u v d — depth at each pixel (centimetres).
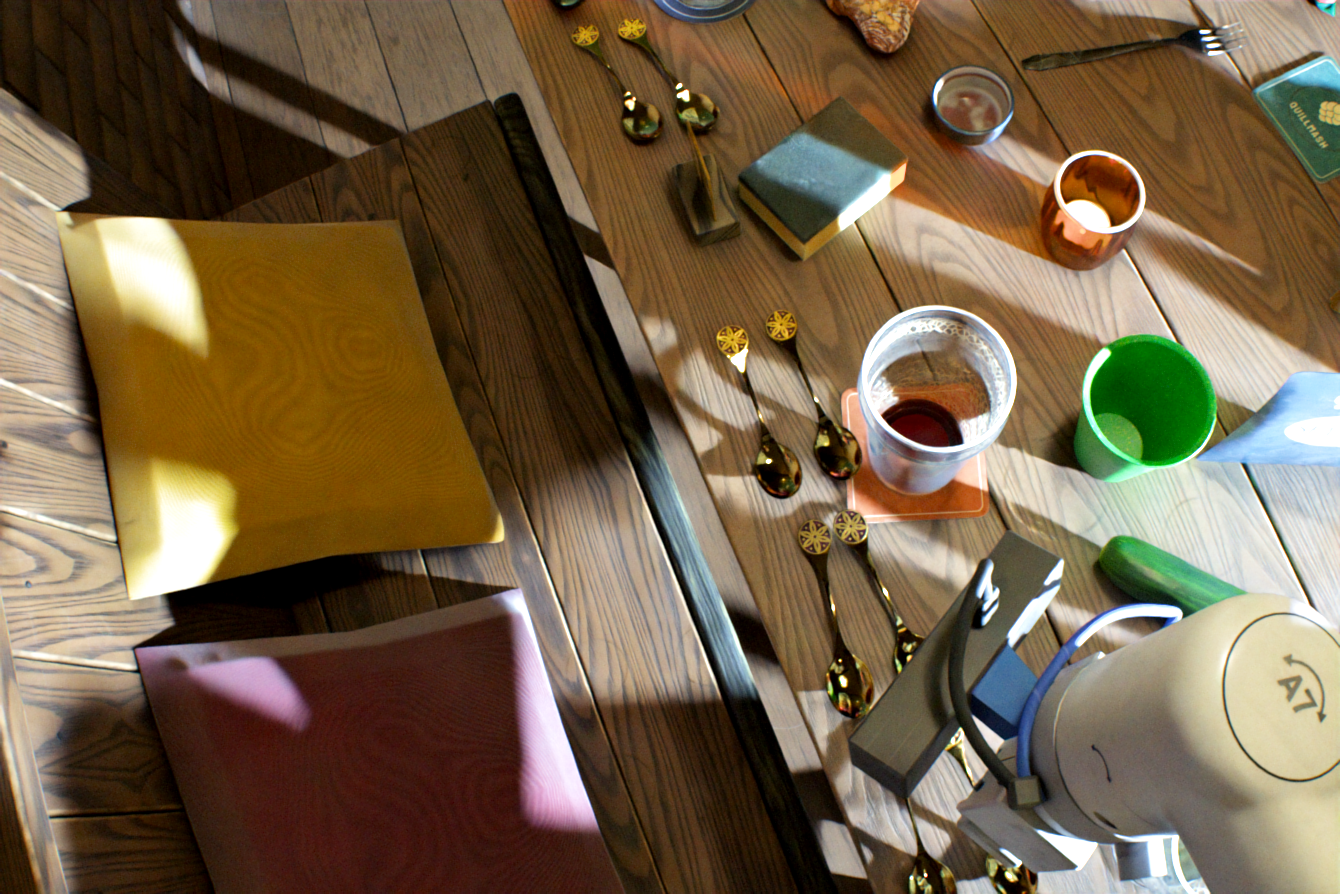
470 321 116.6
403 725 88.4
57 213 95.7
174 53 171.8
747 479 77.5
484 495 107.2
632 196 84.6
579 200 170.0
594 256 167.0
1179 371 66.9
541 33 89.9
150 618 86.6
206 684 81.8
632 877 99.4
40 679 70.6
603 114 86.9
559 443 111.7
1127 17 84.3
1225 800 32.2
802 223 78.5
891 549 75.0
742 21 87.9
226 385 93.5
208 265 97.8
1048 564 48.4
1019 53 84.3
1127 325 77.2
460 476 105.6
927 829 69.7
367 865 81.1
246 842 77.7
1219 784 32.0
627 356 162.0
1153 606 48.3
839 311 80.1
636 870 99.6
